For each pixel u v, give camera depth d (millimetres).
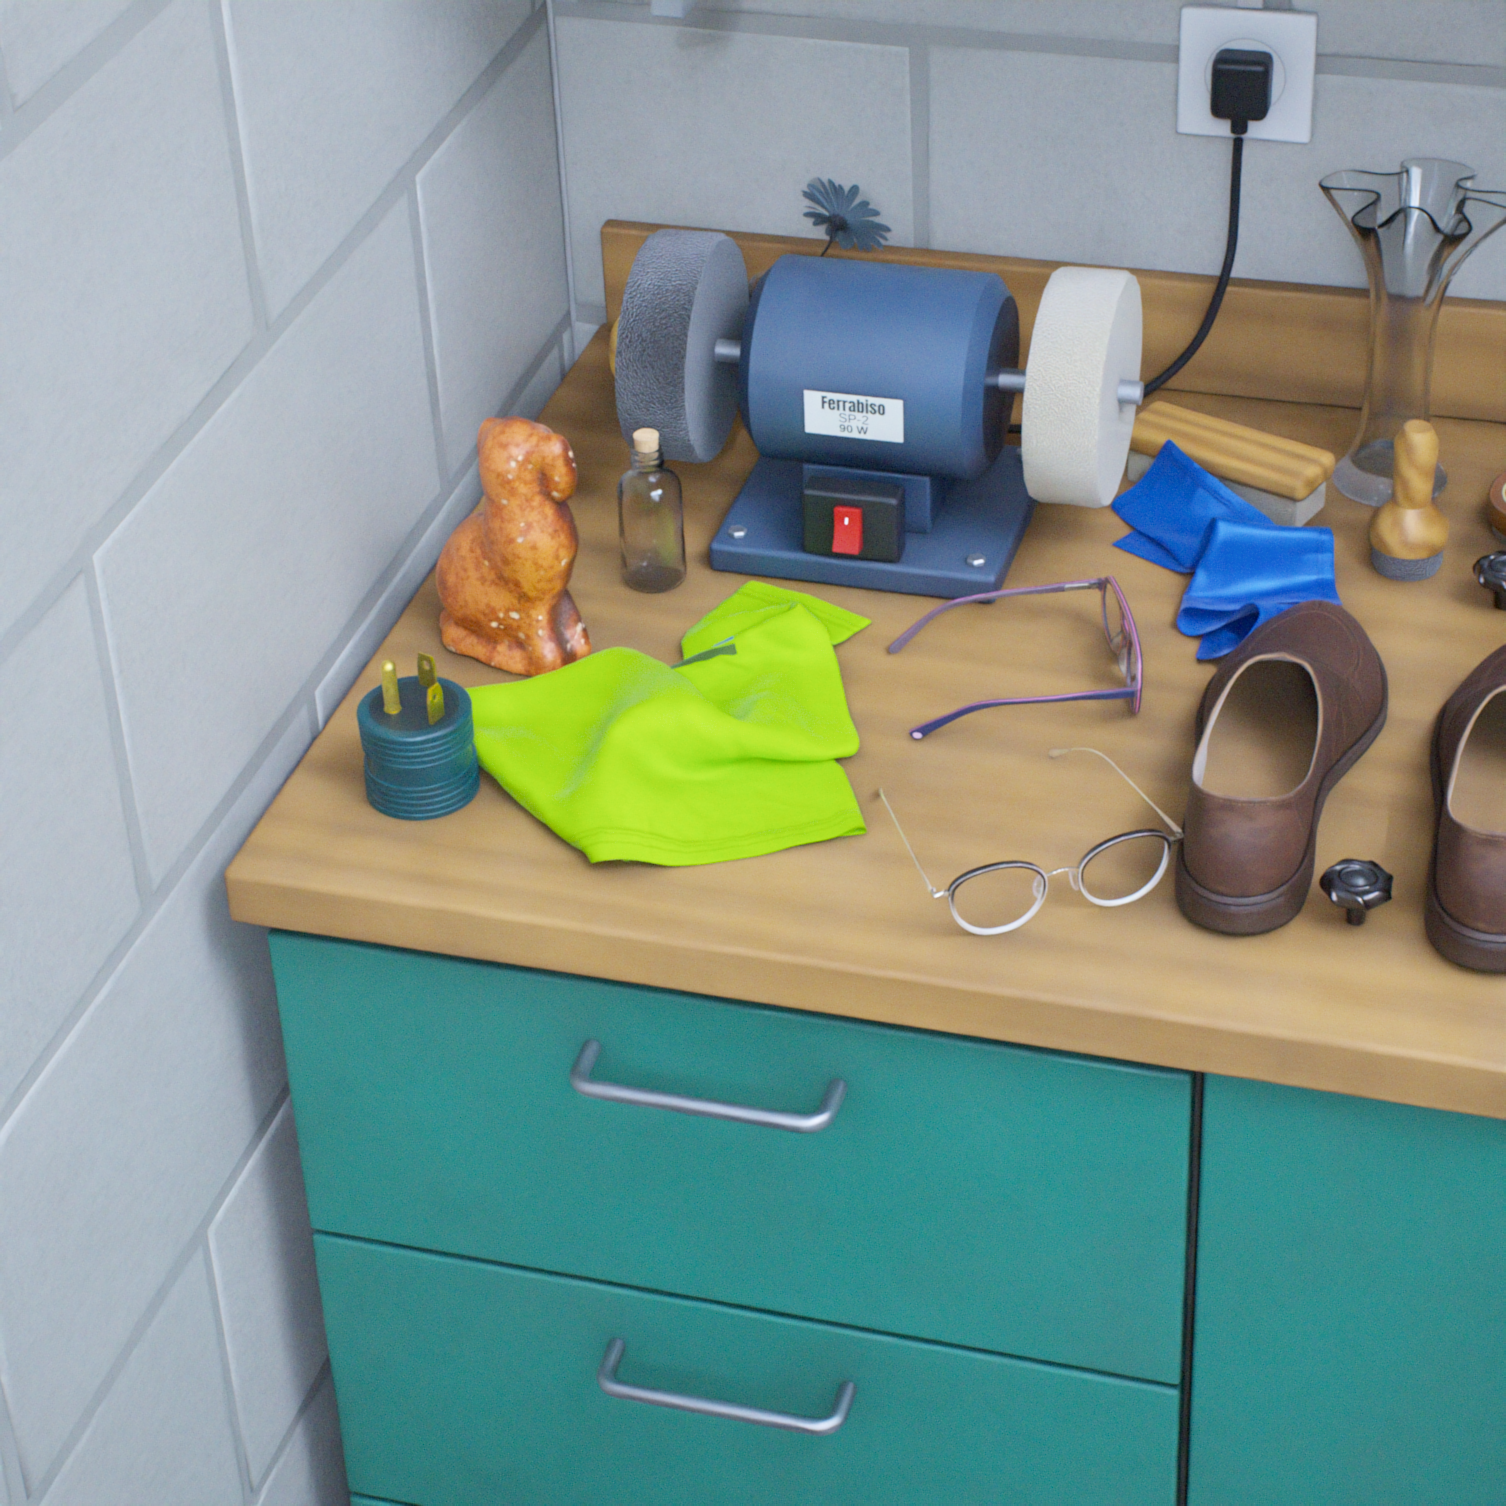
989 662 2005
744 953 1792
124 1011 1821
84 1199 1804
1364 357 2208
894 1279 1913
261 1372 2078
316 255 1937
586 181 2326
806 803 1892
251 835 1894
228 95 1805
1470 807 1831
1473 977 1748
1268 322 2213
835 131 2251
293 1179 2087
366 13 1964
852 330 2021
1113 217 2226
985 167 2232
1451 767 1808
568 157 2320
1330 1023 1722
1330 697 1864
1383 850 1839
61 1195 1776
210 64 1778
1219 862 1758
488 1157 1952
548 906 1829
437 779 1887
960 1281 1899
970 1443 1968
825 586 2082
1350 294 2192
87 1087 1790
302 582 1981
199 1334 1978
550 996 1868
